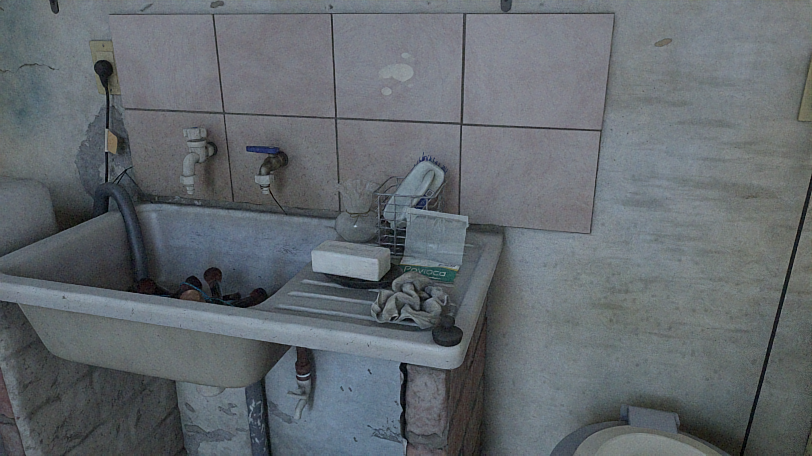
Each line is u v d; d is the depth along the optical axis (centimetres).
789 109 99.8
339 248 97.4
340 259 95.3
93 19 130.4
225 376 98.3
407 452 90.6
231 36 121.6
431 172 106.0
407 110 116.7
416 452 90.4
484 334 124.8
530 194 115.6
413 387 86.4
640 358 121.8
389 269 98.2
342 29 114.9
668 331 118.3
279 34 118.7
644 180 110.0
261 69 122.2
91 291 94.4
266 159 122.5
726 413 120.7
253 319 85.7
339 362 143.2
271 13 118.9
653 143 107.4
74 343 104.6
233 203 134.8
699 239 110.8
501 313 127.0
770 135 101.8
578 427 131.1
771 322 112.2
